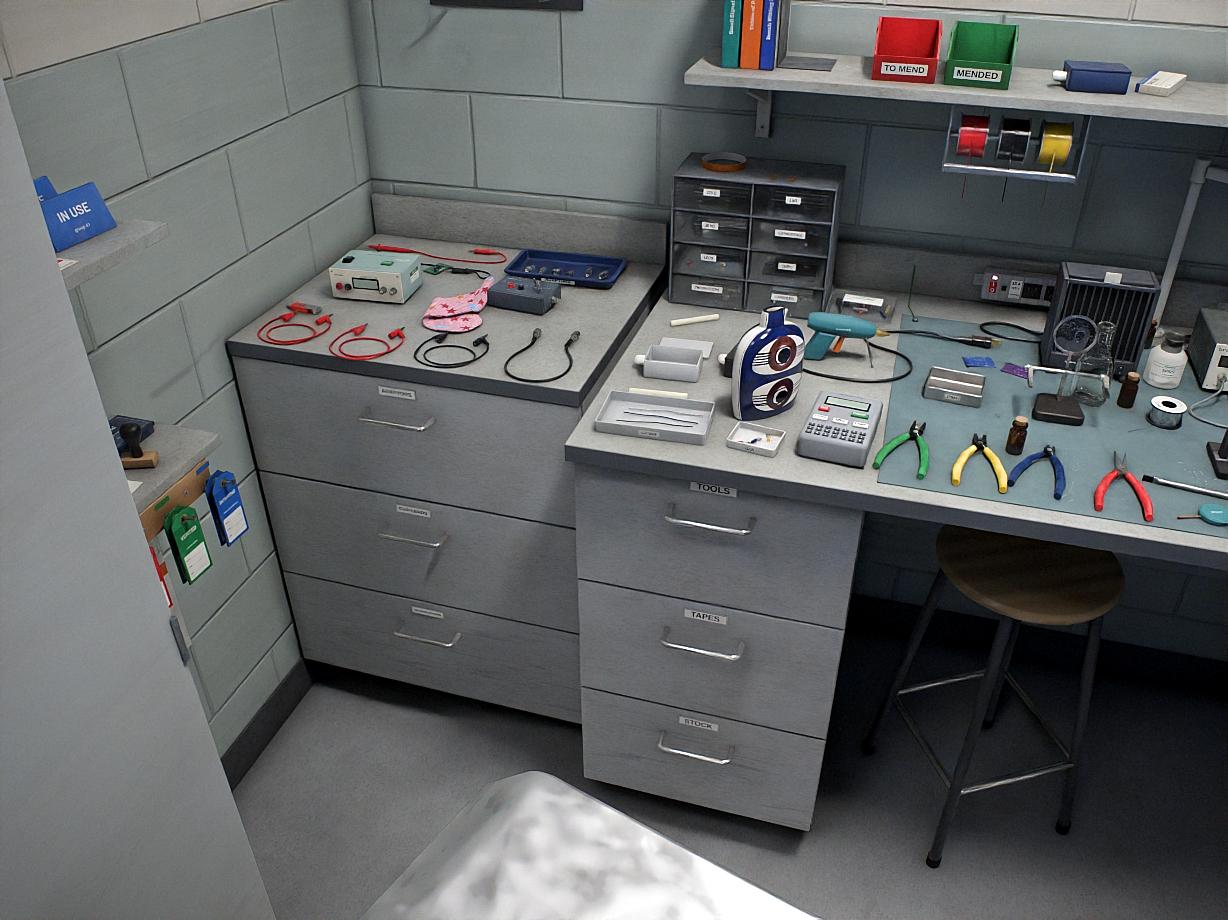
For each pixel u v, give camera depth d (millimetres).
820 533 1490
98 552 933
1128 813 1998
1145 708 2237
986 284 1881
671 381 1666
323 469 1909
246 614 2018
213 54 1656
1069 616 1590
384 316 1886
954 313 1890
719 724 1772
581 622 1737
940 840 1868
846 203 1934
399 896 833
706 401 1569
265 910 1331
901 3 1718
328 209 2071
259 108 1798
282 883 1878
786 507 1483
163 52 1545
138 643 1008
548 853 829
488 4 1927
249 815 2008
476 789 2065
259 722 2116
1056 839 1950
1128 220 1795
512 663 2044
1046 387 1642
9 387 805
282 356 1786
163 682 1055
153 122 1551
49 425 852
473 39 1977
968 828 1976
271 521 2033
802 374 1685
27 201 792
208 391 1793
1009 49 1651
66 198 1244
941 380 1659
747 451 1481
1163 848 1927
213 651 1929
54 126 1369
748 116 1901
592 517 1604
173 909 1130
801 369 1556
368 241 2218
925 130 1819
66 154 1398
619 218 2070
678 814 2012
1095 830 1966
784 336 1497
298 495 1968
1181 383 1654
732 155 1863
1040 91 1548
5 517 822
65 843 946
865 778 2084
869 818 2000
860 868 1903
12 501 826
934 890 1861
